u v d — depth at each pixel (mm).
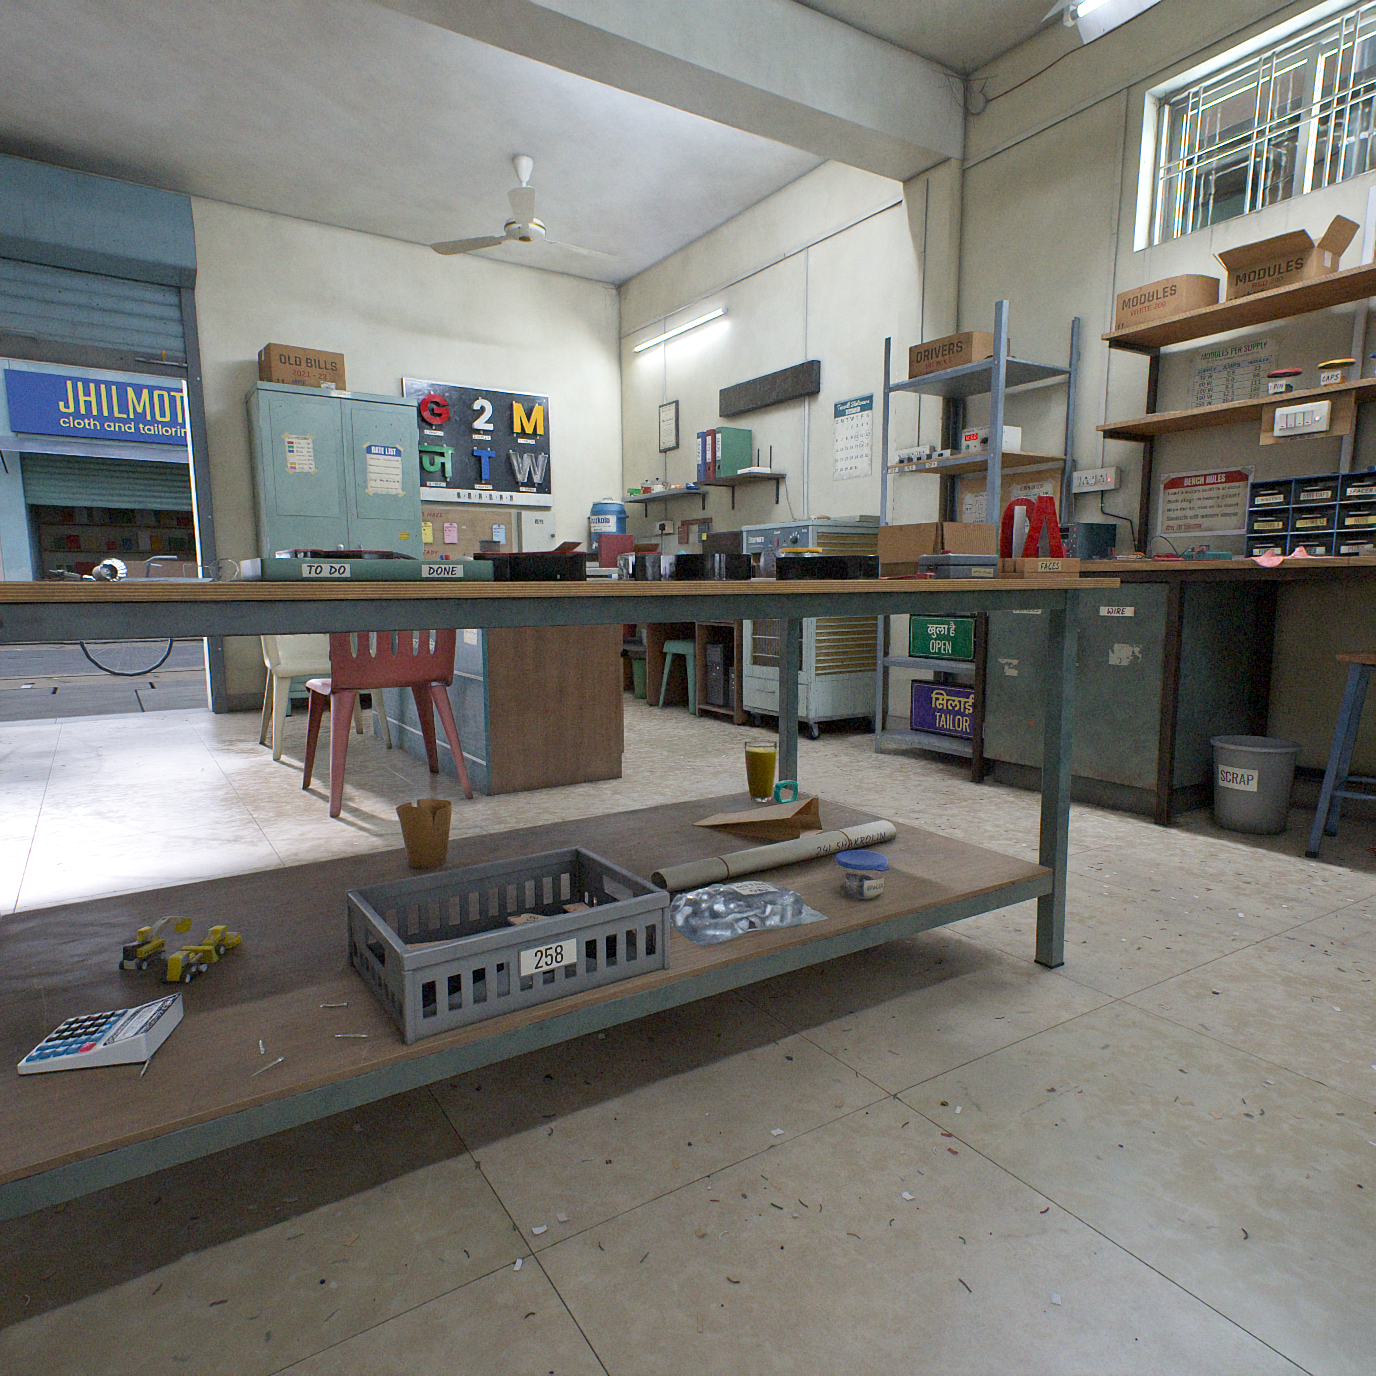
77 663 9282
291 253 5673
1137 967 1873
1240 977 1831
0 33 3876
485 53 3933
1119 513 3653
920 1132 1317
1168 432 3414
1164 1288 1040
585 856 1555
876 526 4583
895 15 3696
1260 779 2808
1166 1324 992
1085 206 3698
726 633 5375
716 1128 1326
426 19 3132
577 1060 1514
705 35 3398
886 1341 965
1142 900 2255
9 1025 1228
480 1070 1487
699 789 3471
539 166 4958
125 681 7606
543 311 6586
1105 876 2439
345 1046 1153
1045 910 1864
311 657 4528
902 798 3313
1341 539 2817
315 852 2696
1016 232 3969
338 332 5858
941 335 4243
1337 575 2499
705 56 3406
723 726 4986
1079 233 3725
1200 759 3094
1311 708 3133
